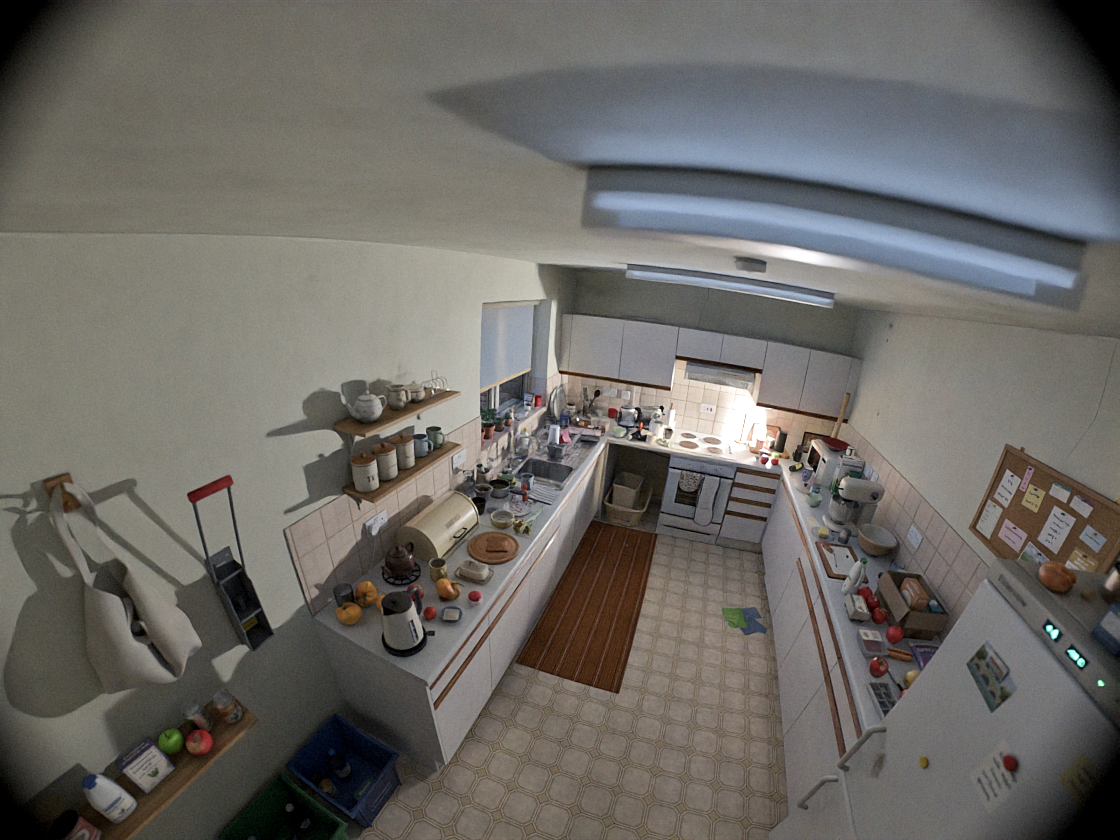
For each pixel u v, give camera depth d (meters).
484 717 1.897
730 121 0.263
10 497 0.488
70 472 0.603
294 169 0.415
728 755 1.667
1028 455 1.041
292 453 1.278
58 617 0.570
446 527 1.930
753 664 2.260
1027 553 0.959
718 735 1.791
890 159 0.248
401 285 1.670
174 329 0.808
